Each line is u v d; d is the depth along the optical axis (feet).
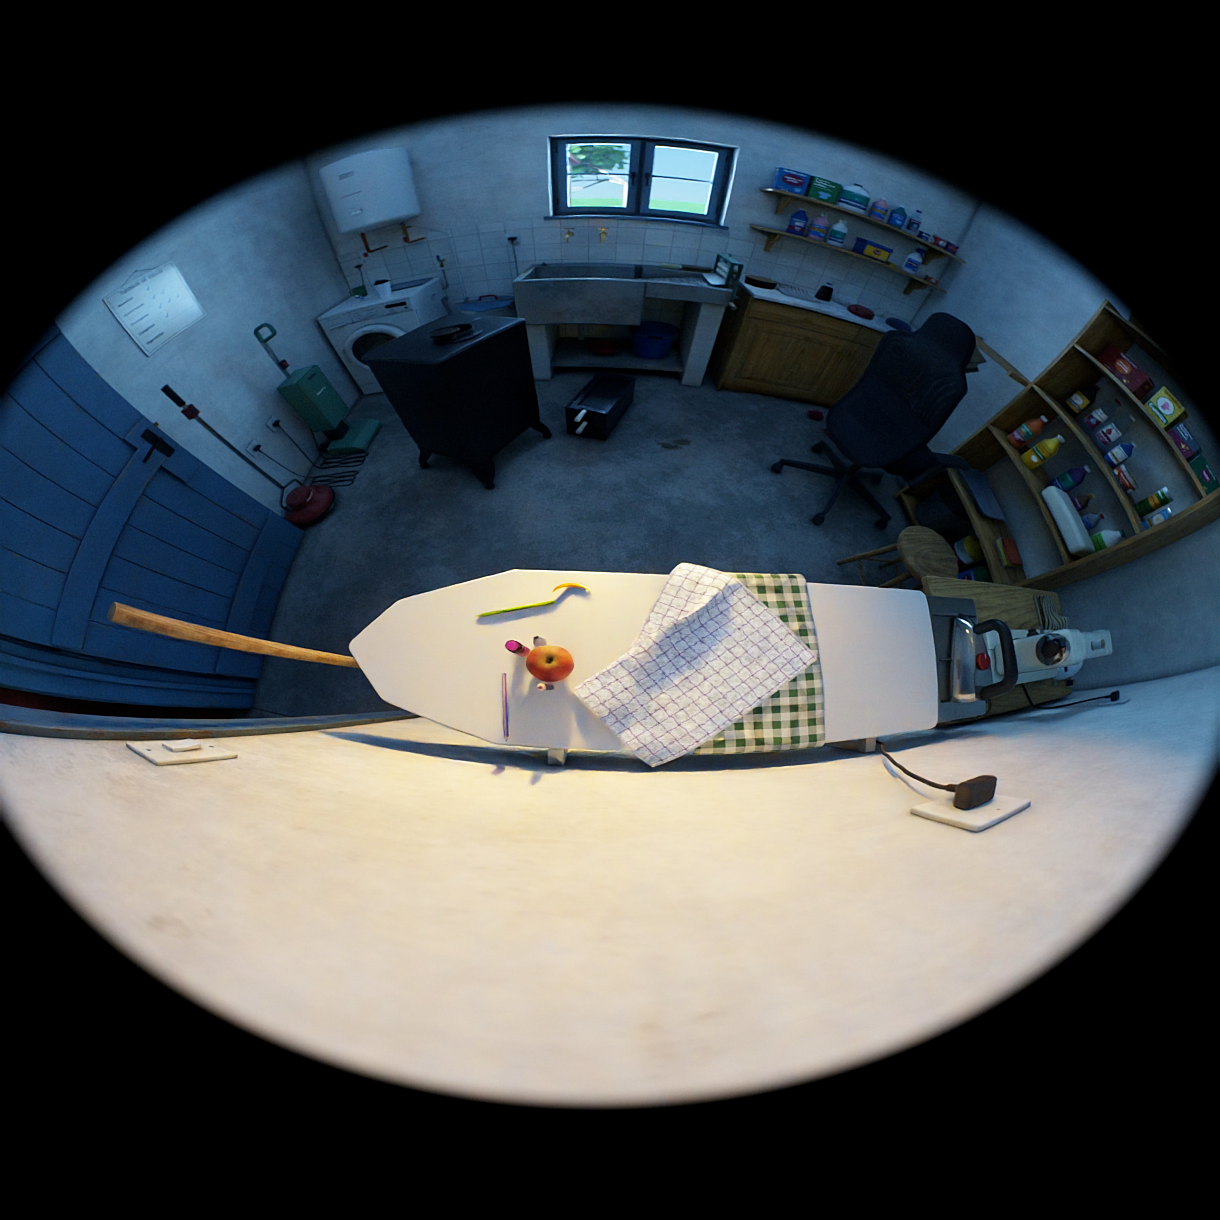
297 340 3.777
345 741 1.662
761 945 0.273
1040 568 3.267
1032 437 2.456
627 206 2.629
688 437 5.882
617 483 5.492
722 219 2.681
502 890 0.474
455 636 1.783
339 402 4.932
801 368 5.303
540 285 3.780
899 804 0.794
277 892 0.277
